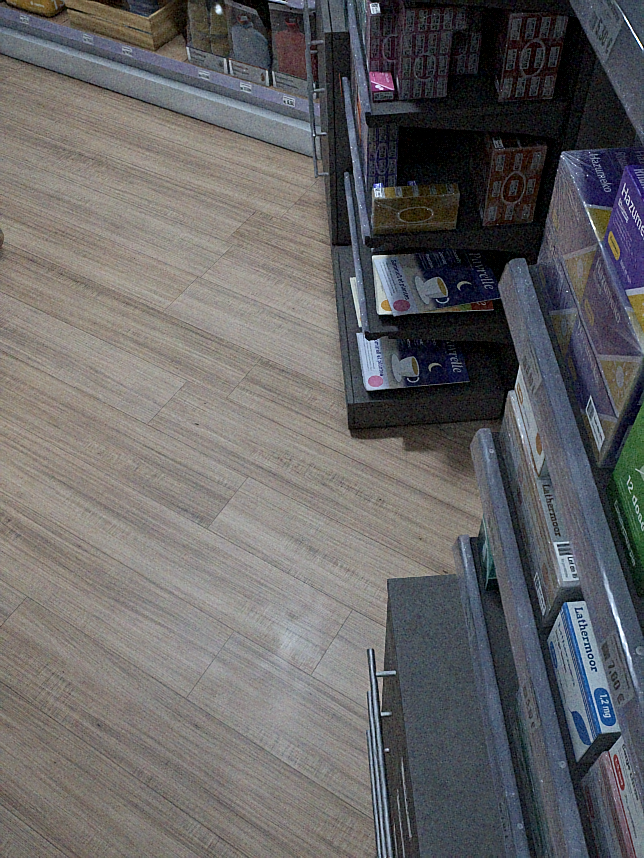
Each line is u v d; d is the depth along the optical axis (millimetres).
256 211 2822
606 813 587
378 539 2019
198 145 3076
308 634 1875
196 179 2947
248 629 1888
